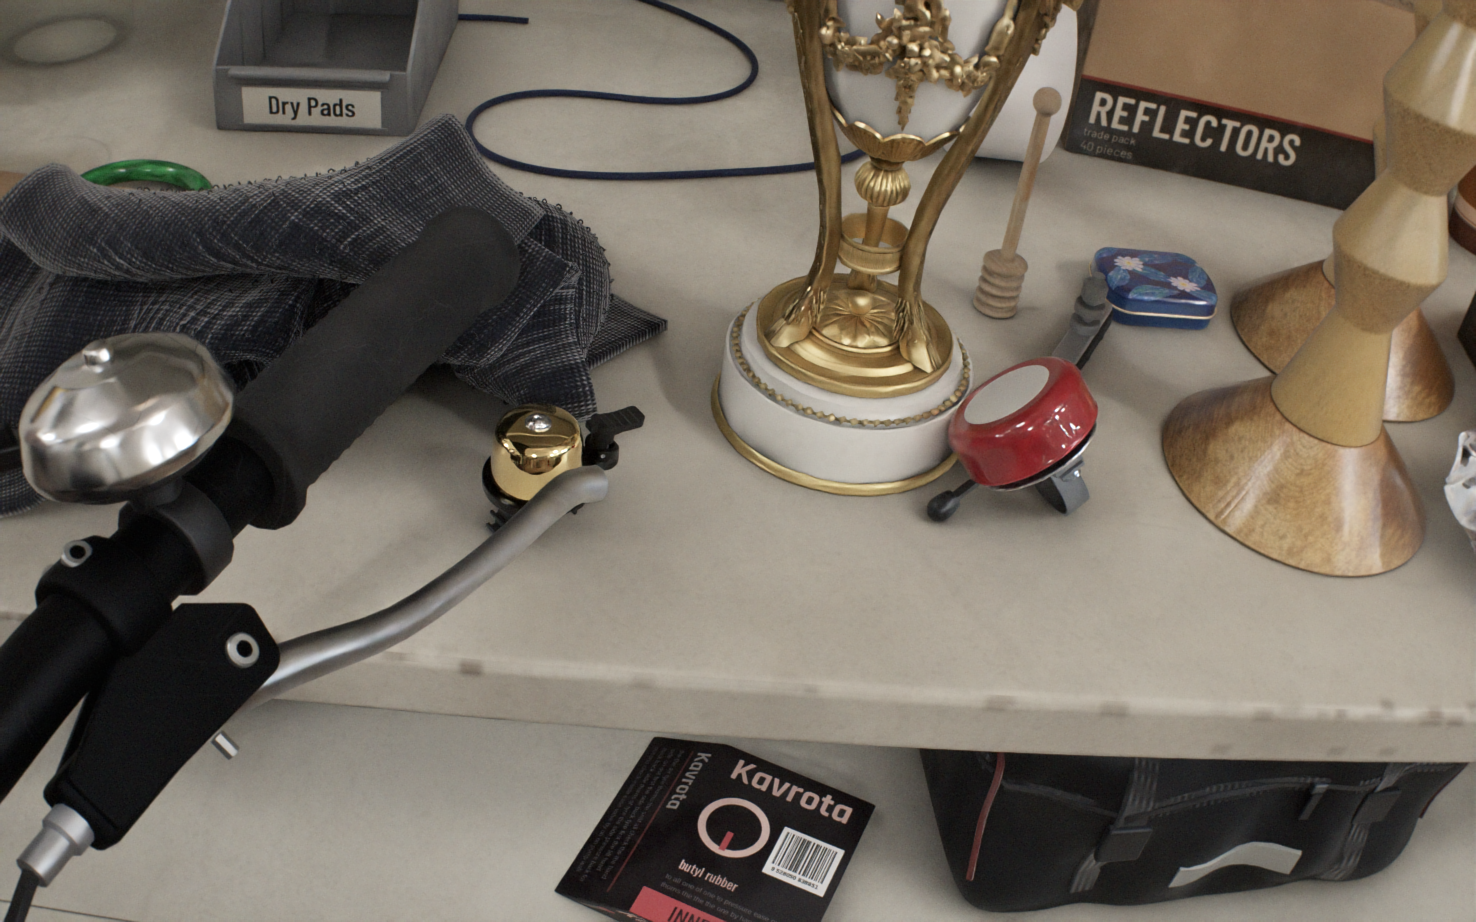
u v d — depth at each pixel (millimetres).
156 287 462
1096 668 465
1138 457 557
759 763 749
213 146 672
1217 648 478
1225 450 538
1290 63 710
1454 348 661
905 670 455
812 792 738
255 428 334
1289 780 667
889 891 717
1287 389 528
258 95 673
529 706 450
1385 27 686
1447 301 699
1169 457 555
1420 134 439
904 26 409
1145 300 622
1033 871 687
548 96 745
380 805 721
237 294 457
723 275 624
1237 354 626
